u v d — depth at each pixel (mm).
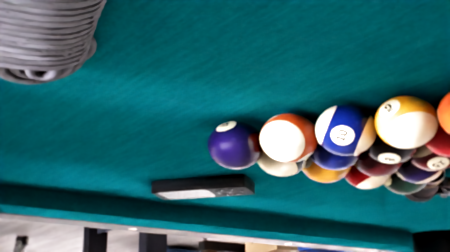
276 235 1289
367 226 1414
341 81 701
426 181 858
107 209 1140
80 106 765
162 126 829
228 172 1023
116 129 838
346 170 848
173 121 812
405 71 678
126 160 962
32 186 1097
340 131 730
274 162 811
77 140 878
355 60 653
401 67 669
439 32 600
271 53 638
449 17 574
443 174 963
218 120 809
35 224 5111
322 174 843
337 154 752
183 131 846
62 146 901
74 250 6228
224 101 752
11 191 1080
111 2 549
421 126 705
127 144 894
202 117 799
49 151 922
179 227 1211
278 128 757
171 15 569
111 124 821
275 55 642
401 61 656
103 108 771
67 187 1104
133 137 867
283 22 581
